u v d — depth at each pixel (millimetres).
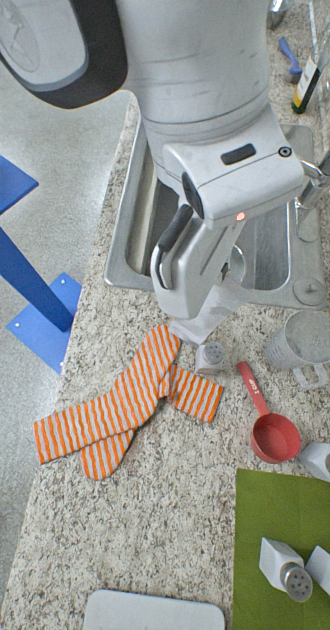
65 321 1484
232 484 516
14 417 1394
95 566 467
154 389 543
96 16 138
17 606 447
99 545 478
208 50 143
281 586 410
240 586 464
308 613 455
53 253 1723
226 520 496
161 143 189
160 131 181
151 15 133
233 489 513
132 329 612
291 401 571
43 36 151
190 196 191
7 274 958
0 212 663
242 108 166
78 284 1642
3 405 1411
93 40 145
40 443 522
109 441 525
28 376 1464
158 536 485
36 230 1777
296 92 844
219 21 133
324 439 548
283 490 514
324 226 726
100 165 1982
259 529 492
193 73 151
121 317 621
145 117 187
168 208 1004
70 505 496
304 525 497
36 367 1482
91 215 1831
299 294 644
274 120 177
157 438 538
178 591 460
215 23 133
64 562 468
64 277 1655
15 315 1577
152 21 135
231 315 631
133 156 781
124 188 741
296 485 518
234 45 144
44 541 477
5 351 1505
